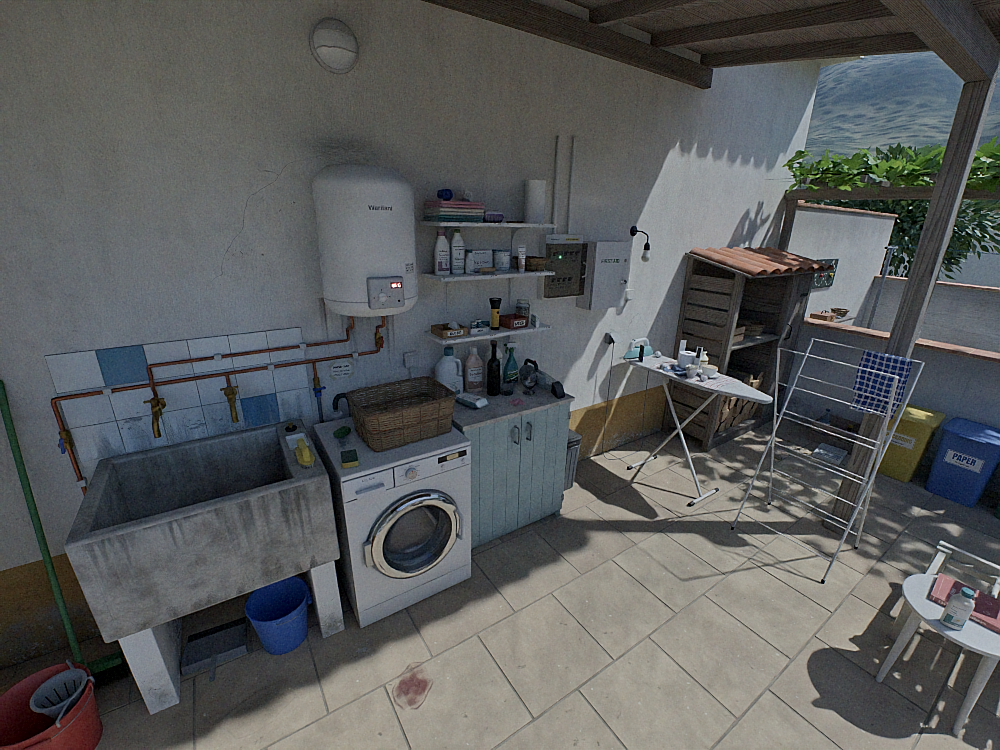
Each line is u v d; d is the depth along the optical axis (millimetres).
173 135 1570
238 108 1654
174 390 1803
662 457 3566
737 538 2644
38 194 1416
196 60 1542
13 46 1282
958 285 5339
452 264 2239
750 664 1866
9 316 1461
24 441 1578
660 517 2831
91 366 1624
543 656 1897
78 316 1568
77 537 1295
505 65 2197
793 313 3831
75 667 1523
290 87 1727
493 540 2598
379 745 1546
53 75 1352
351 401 1948
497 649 1925
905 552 2528
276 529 1621
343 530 1878
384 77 1907
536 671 1830
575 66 2422
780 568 2408
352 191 1608
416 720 1631
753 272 3055
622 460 3510
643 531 2698
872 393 2330
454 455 1987
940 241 2082
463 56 2068
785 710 1677
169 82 1519
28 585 1706
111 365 1658
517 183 2438
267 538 1611
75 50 1363
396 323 2283
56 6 1308
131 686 1704
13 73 1300
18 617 1715
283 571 1686
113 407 1700
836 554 2276
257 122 1702
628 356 3273
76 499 1722
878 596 2216
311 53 1731
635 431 3805
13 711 1419
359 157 1949
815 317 4875
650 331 3508
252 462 2023
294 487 1613
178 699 1646
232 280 1815
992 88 1871
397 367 2360
